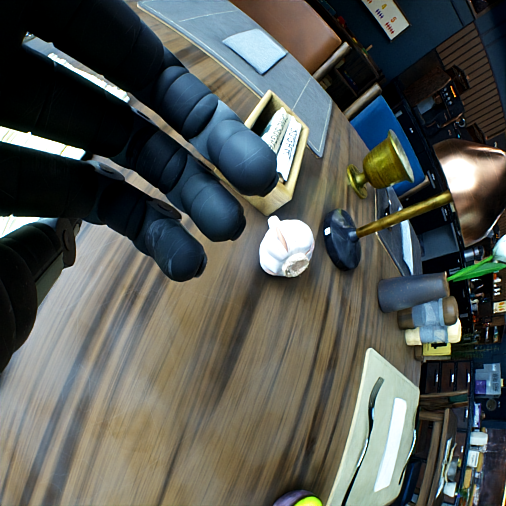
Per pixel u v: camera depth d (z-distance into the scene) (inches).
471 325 121.86
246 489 5.45
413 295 10.69
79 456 3.31
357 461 8.54
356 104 18.84
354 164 15.49
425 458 64.53
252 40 11.30
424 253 106.00
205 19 9.58
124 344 4.84
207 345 6.12
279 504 5.14
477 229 4.51
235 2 14.31
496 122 46.46
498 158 3.58
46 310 3.83
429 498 22.17
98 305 4.68
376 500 9.09
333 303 9.81
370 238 13.90
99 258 4.92
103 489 3.32
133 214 2.29
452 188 4.70
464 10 27.04
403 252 17.51
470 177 4.16
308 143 11.52
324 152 12.82
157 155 2.19
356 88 70.17
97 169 2.08
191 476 4.73
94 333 4.46
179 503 4.25
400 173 10.99
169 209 2.60
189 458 4.89
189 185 2.30
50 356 3.64
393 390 12.01
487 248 92.61
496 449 87.19
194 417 5.35
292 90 12.46
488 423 110.01
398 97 56.71
